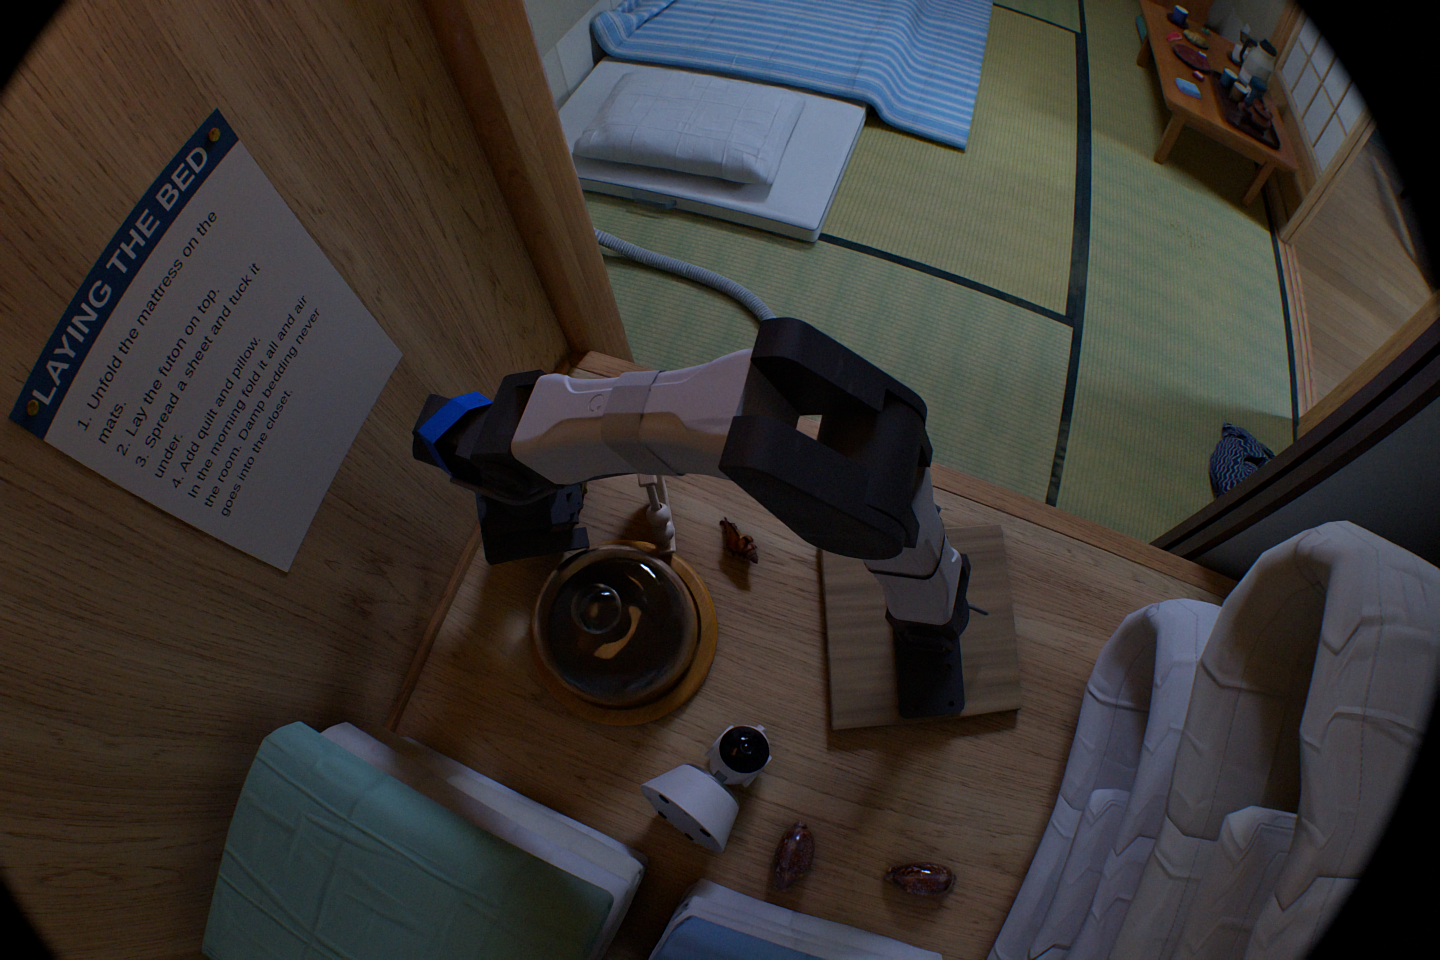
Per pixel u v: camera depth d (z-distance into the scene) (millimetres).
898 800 661
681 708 722
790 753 693
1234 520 624
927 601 533
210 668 440
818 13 2164
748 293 1782
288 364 442
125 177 256
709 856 661
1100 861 484
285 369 440
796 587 756
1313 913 191
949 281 1789
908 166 1959
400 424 602
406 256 525
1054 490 1549
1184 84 1617
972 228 1851
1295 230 1676
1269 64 1478
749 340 1775
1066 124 2005
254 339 401
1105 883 426
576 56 2096
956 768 665
